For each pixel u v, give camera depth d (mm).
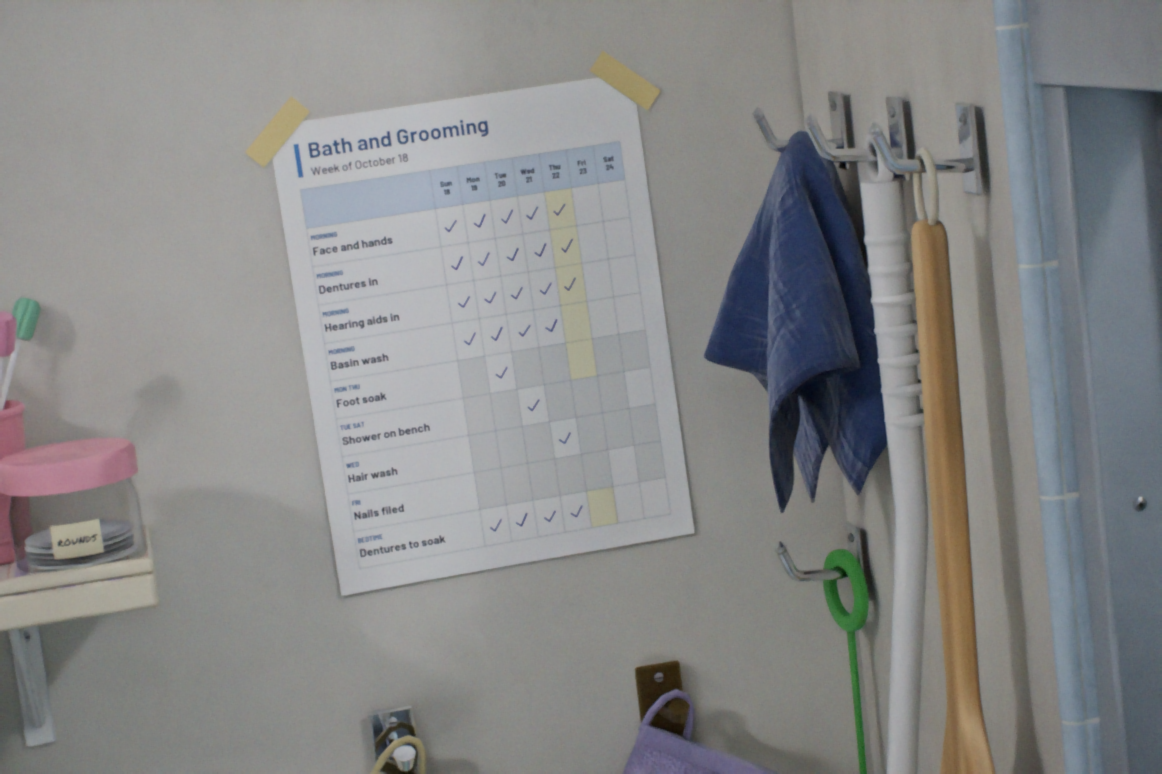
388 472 1552
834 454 1465
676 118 1556
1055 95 1181
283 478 1542
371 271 1534
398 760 1508
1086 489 1216
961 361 1336
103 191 1501
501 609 1577
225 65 1504
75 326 1508
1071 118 1198
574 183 1549
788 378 1411
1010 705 1339
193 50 1499
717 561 1598
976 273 1292
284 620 1554
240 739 1558
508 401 1560
